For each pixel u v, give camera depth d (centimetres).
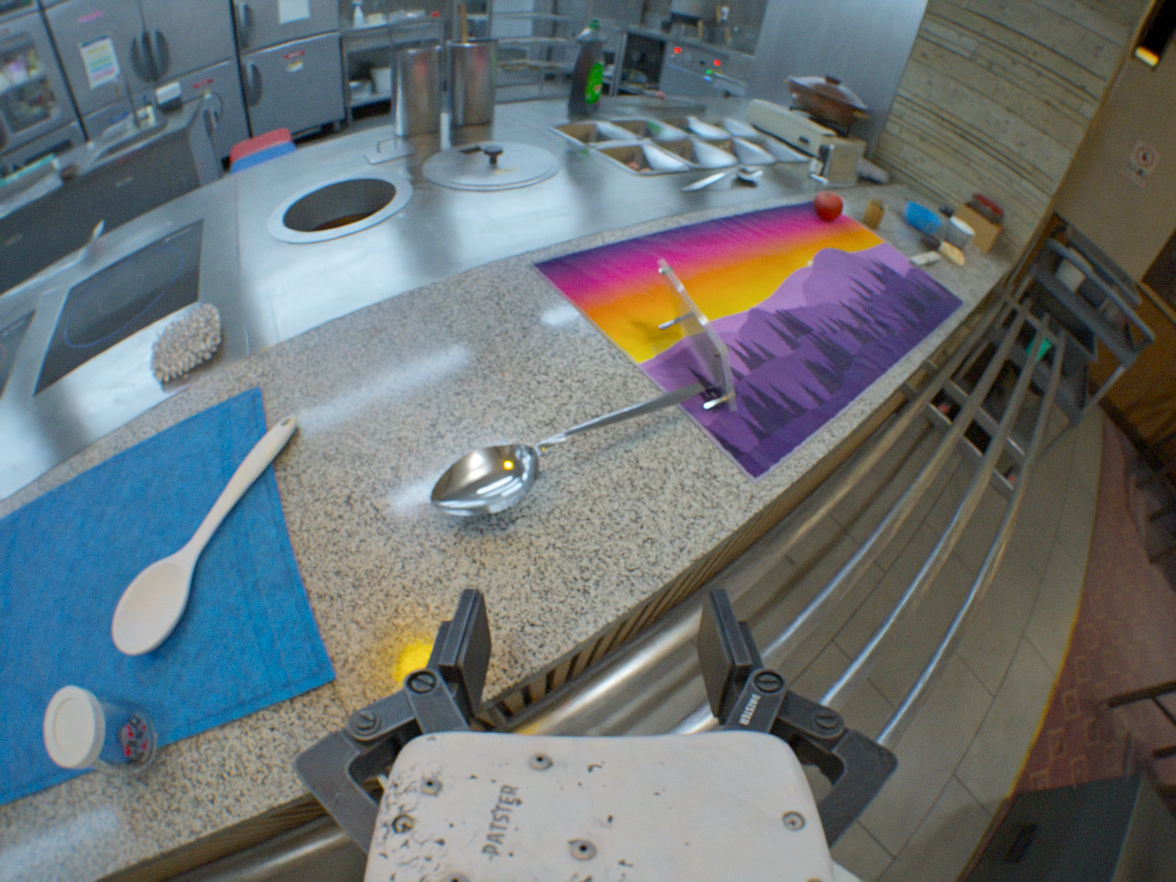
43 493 27.6
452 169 78.4
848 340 61.1
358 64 312.4
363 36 258.1
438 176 75.9
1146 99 114.3
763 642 109.5
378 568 33.8
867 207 89.6
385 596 32.5
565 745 9.7
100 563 26.0
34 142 117.9
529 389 47.5
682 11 311.4
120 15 113.9
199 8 148.0
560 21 382.6
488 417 44.6
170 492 32.6
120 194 101.2
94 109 138.8
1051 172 85.8
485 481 37.2
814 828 7.1
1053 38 63.8
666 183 85.4
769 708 11.4
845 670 39.5
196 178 123.0
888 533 49.4
